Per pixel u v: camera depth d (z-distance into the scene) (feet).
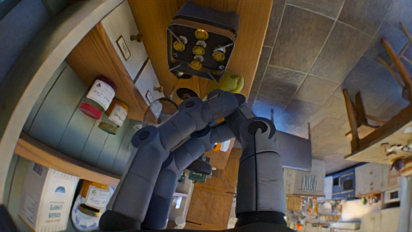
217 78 1.032
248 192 0.198
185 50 1.014
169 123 0.304
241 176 0.229
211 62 1.064
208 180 11.091
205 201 10.331
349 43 3.011
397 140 2.052
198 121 0.334
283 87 5.347
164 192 0.283
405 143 2.008
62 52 0.538
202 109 0.326
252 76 1.332
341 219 11.030
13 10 0.426
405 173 2.448
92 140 1.558
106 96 1.115
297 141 6.174
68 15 0.703
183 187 4.859
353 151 3.467
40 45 0.558
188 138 0.376
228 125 0.351
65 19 0.673
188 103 0.337
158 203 0.263
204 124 0.347
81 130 1.379
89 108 1.011
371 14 2.019
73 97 1.217
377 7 1.769
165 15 0.974
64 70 1.049
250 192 0.196
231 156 11.738
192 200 10.477
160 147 0.292
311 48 3.665
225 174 11.200
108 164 1.884
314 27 3.108
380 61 2.877
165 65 1.447
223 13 0.827
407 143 1.916
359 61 3.292
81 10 0.688
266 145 0.245
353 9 2.211
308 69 4.322
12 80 0.451
